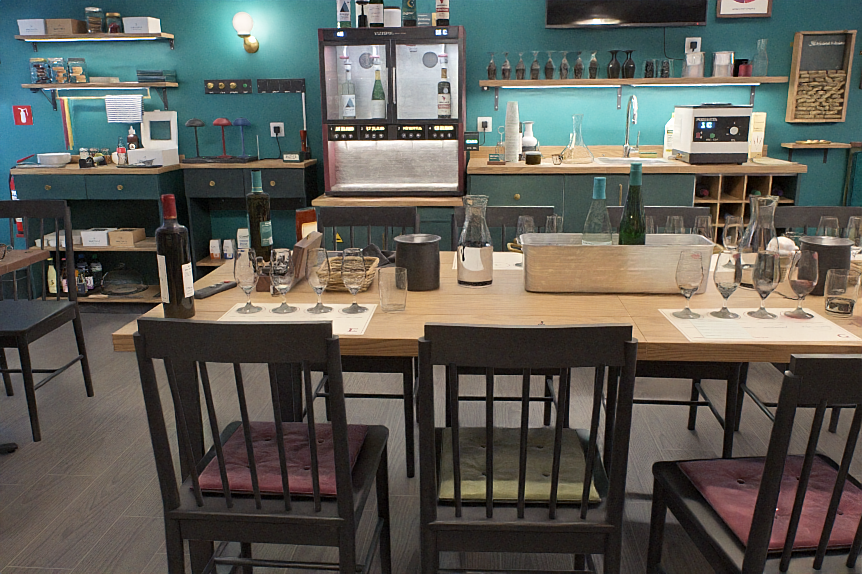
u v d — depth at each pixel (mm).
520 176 3896
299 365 2466
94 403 3178
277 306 1869
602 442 2767
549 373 2409
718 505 1459
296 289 2037
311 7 4299
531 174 3889
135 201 4665
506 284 2066
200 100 4487
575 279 1950
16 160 4675
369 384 3355
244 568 2002
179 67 4447
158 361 3683
